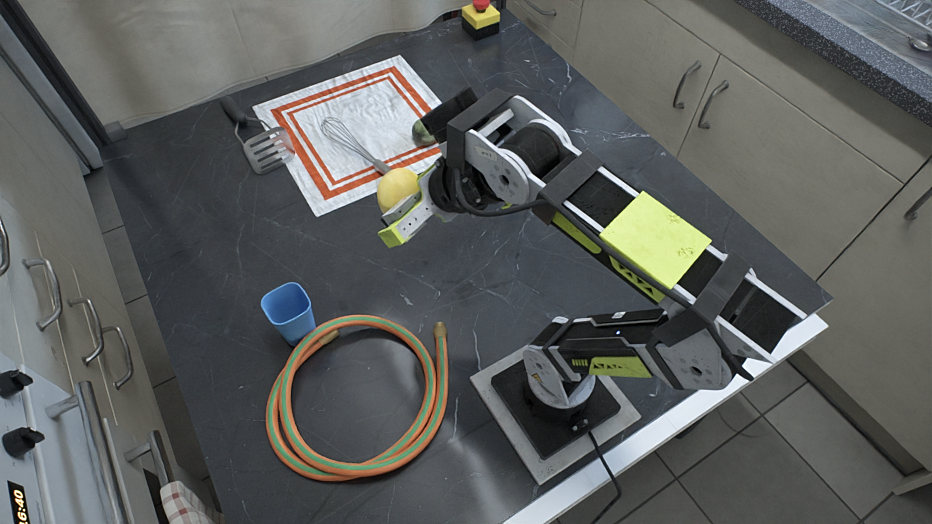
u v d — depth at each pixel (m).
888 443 1.527
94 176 2.096
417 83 1.291
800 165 1.312
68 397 0.824
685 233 0.495
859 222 1.248
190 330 0.929
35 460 0.738
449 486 0.796
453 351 0.914
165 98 1.197
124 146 1.167
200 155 1.155
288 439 0.813
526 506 0.791
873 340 1.350
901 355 1.303
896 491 1.485
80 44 1.058
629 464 0.845
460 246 1.033
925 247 1.148
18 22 0.946
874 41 1.088
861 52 1.070
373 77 1.301
